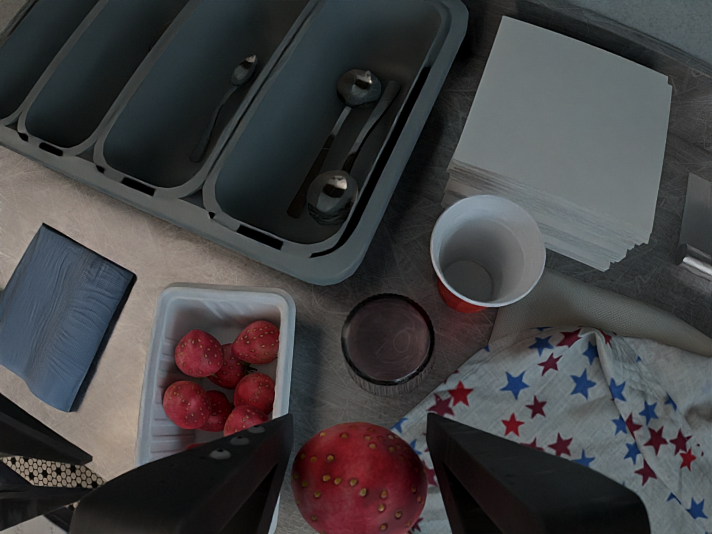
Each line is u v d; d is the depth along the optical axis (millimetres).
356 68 484
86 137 487
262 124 393
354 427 126
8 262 468
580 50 372
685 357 363
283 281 433
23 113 410
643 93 354
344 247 337
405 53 465
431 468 373
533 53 373
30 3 468
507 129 353
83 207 478
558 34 379
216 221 352
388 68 482
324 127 467
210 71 476
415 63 467
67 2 504
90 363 418
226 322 411
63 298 436
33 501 98
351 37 465
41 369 400
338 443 119
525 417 378
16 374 421
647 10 348
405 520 114
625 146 341
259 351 371
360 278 428
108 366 423
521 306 407
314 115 458
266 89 383
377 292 423
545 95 360
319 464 117
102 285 428
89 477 1250
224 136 373
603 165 338
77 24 531
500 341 398
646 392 364
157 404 343
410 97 369
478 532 99
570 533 61
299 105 435
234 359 382
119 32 478
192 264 446
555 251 419
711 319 385
